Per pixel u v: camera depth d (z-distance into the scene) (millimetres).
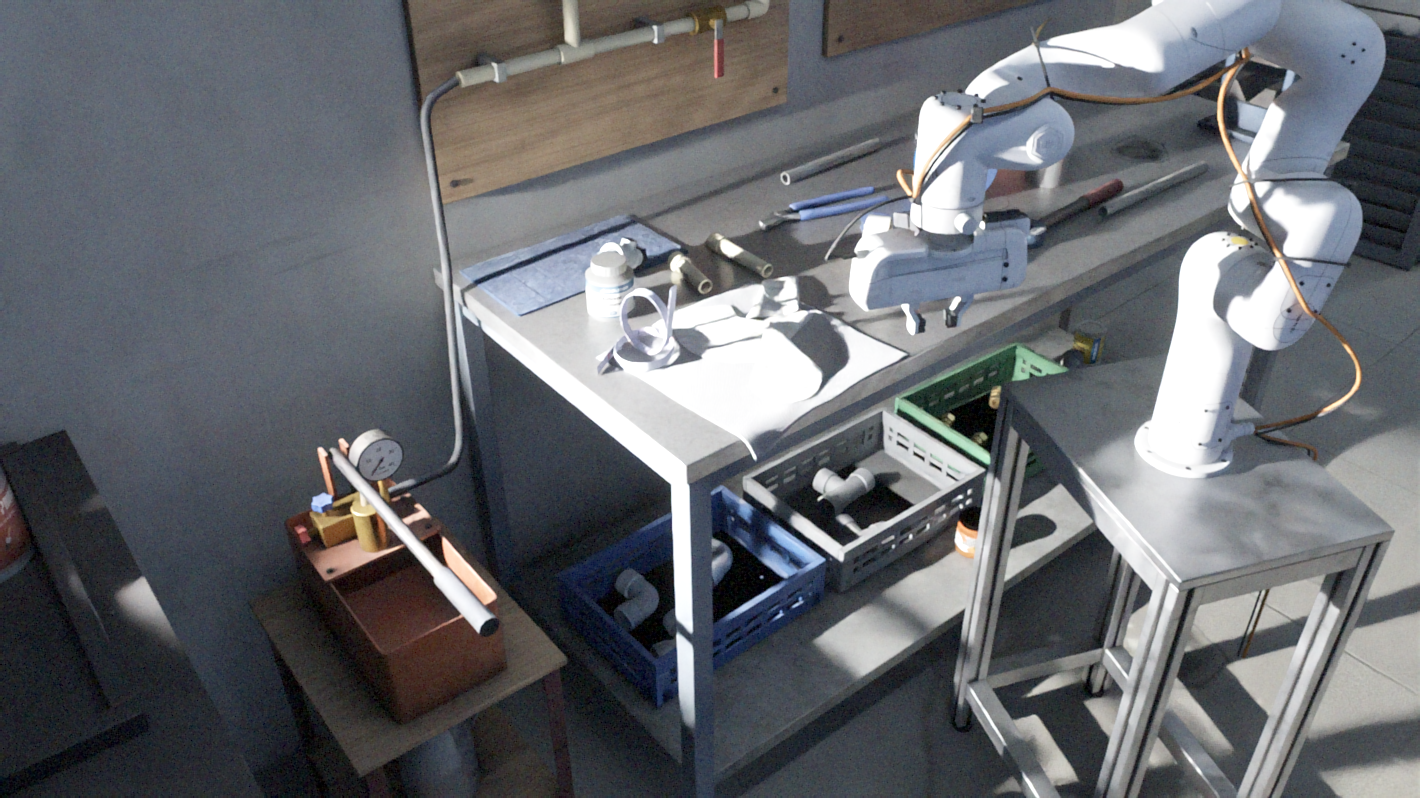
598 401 1487
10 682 1157
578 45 1697
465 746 1774
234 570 1816
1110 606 2023
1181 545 1397
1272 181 1294
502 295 1702
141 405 1600
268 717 1991
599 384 1510
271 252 1622
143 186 1472
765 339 1568
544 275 1752
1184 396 1467
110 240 1476
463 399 1954
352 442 1850
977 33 2369
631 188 1980
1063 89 1261
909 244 1231
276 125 1546
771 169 2087
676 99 1927
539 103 1764
